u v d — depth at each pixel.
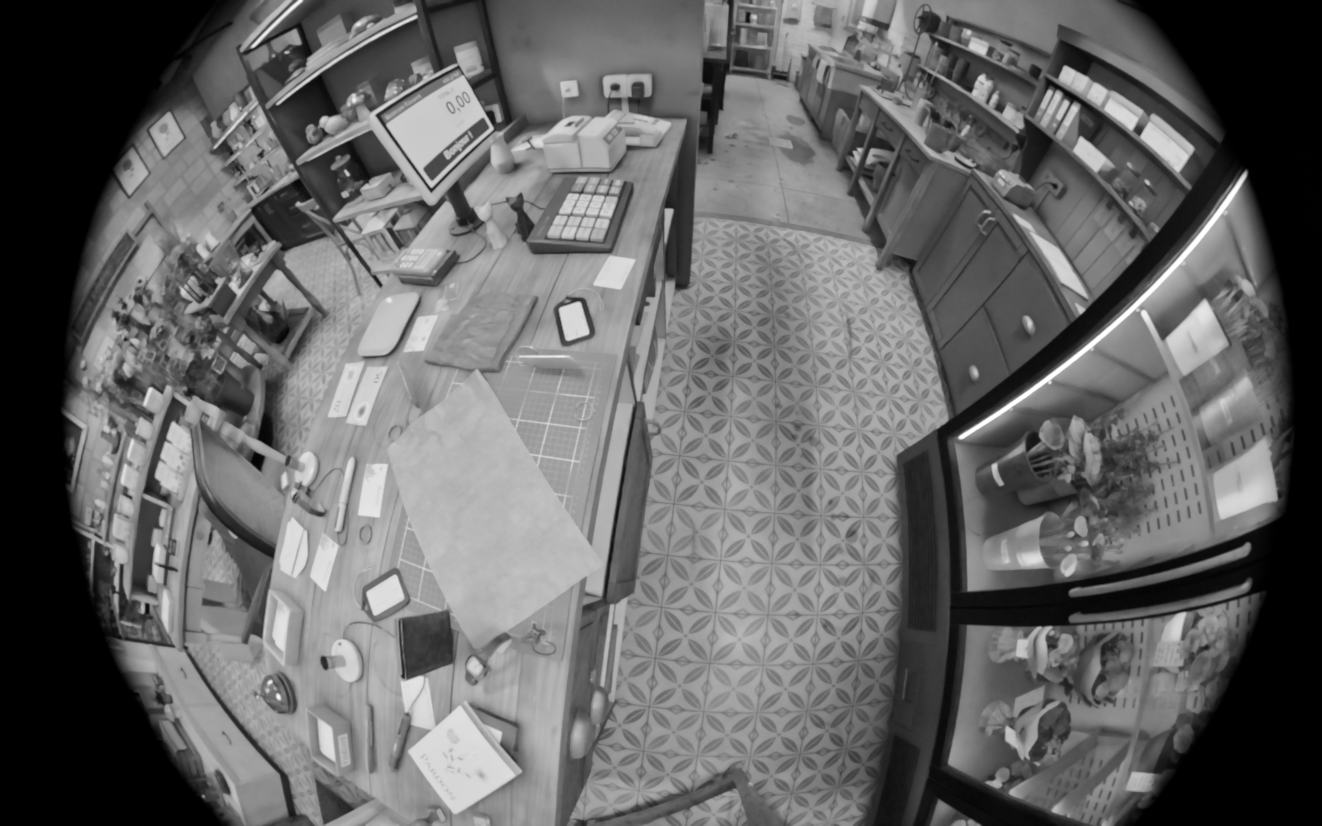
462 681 0.340
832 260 2.005
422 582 0.393
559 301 0.611
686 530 1.321
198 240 1.186
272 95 0.405
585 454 0.486
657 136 0.866
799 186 2.405
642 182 0.795
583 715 0.413
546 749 0.308
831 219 2.216
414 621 0.302
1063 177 0.825
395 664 0.334
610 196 0.726
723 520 1.339
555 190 0.787
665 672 1.084
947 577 0.919
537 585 0.405
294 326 1.599
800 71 3.663
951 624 0.823
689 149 1.160
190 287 0.686
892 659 1.068
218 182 1.166
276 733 0.586
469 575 0.404
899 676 0.986
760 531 1.321
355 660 0.313
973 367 1.325
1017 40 0.644
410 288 0.642
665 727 0.984
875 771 0.837
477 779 0.252
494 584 0.402
